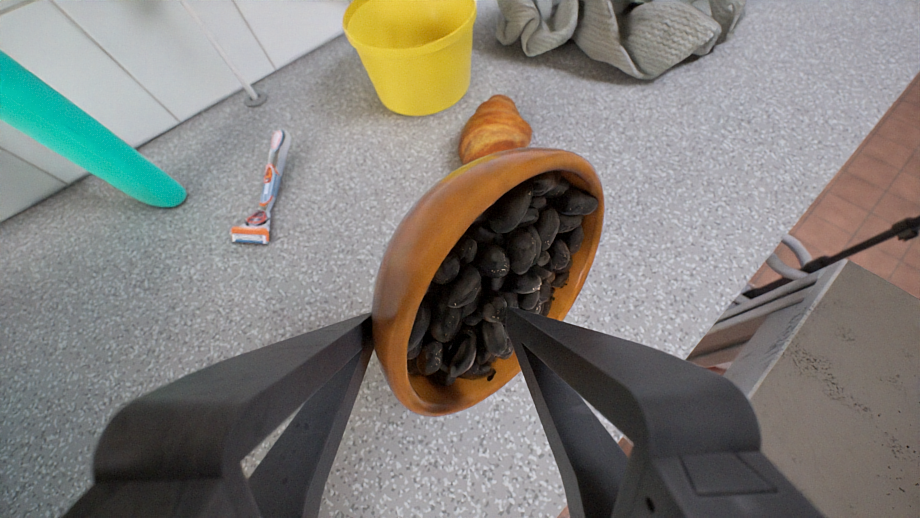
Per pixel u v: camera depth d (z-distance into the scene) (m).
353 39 0.331
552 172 0.114
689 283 0.275
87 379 0.285
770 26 0.418
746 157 0.328
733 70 0.388
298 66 0.475
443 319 0.111
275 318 0.295
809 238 1.225
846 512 0.180
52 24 0.317
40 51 0.322
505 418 0.241
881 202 1.265
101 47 0.347
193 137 0.424
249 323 0.296
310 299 0.301
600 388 0.064
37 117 0.253
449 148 0.372
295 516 0.072
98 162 0.298
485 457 0.231
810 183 0.308
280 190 0.367
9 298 0.333
